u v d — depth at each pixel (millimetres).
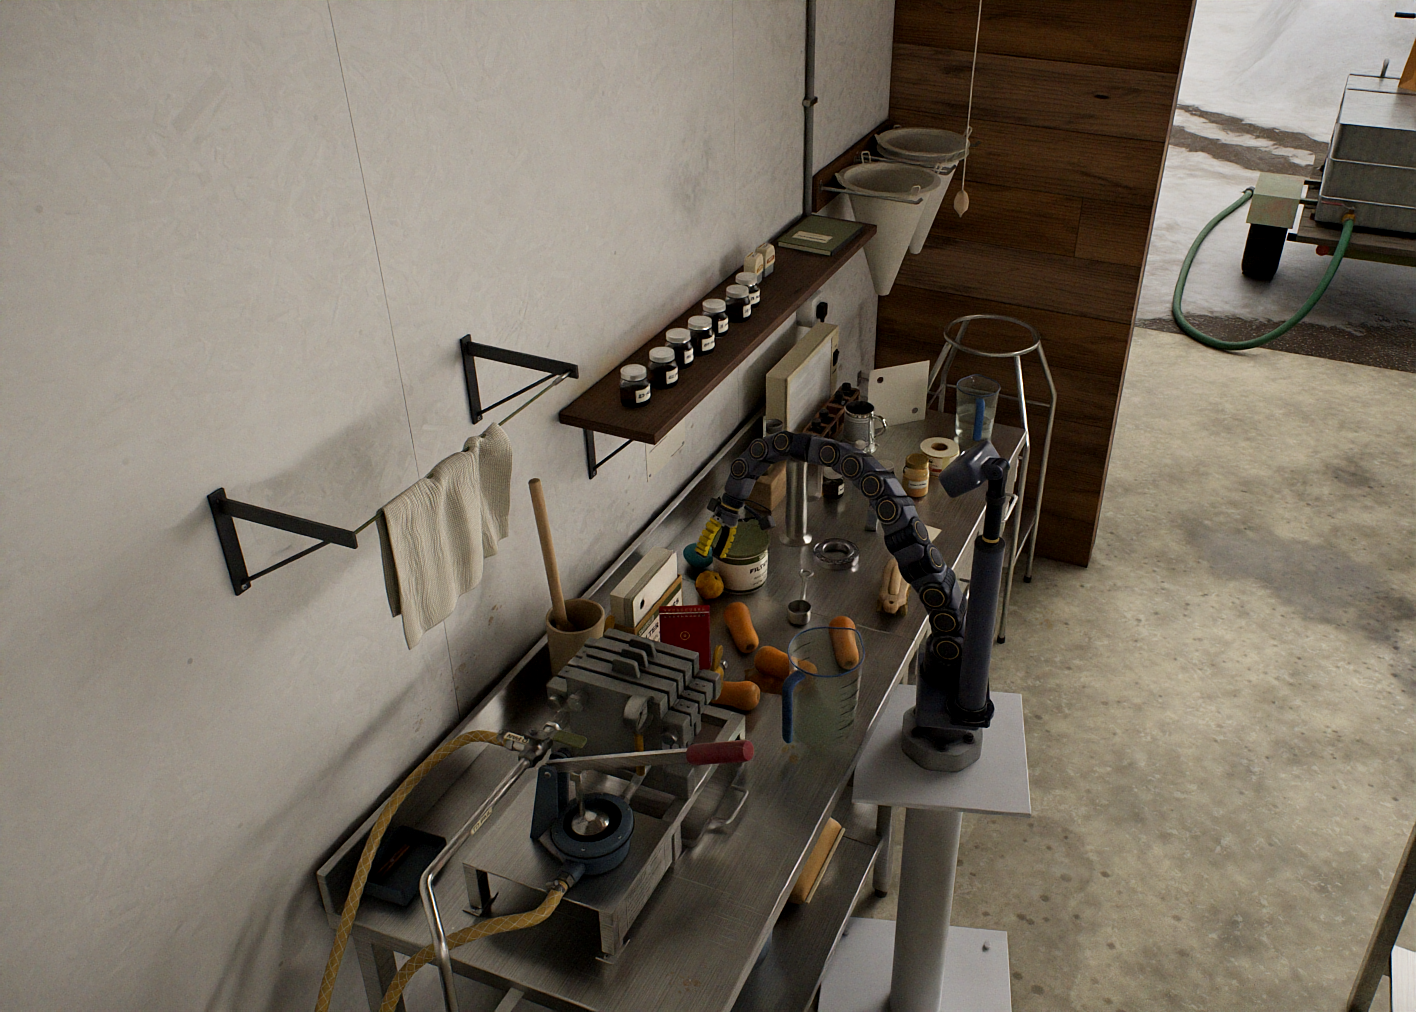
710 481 3075
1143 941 3099
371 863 1905
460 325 2039
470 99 1943
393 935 1997
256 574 1686
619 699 2051
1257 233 6577
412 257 1893
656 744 2073
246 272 1604
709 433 3098
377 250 1818
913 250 3856
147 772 1644
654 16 2410
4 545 1384
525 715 2423
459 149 1942
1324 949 3108
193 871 1765
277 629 1802
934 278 4092
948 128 3828
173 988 1787
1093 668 3968
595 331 2452
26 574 1416
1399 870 2720
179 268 1510
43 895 1543
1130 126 3630
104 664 1541
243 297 1608
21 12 1278
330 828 2027
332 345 1774
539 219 2186
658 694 2039
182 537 1604
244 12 1521
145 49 1410
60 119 1337
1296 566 4496
